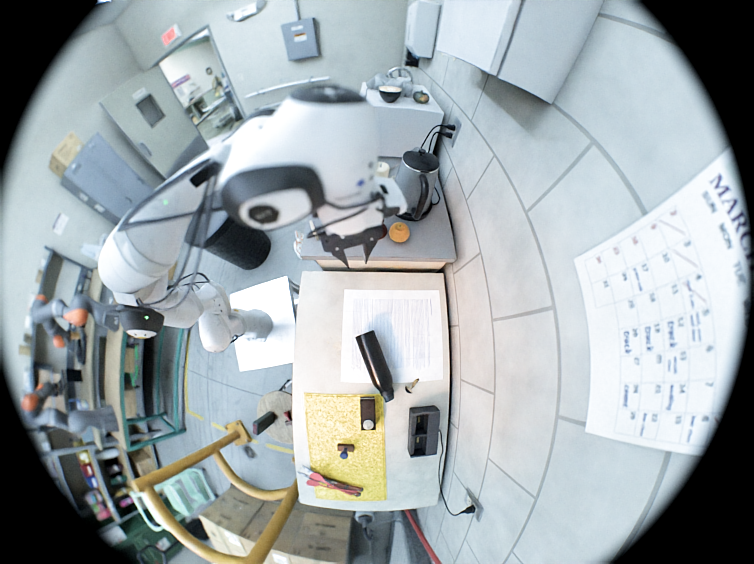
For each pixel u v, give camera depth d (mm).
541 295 255
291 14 612
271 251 1610
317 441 486
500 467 213
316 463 446
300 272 1535
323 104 96
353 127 116
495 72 141
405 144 707
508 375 311
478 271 494
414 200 570
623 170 71
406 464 451
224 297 525
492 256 424
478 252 495
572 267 186
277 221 165
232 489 619
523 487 123
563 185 185
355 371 595
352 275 726
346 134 119
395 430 511
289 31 777
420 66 771
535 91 140
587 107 84
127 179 793
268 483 799
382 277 723
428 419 477
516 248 330
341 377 586
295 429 503
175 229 166
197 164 113
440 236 633
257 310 776
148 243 126
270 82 1379
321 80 1484
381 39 1010
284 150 119
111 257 89
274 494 546
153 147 1045
